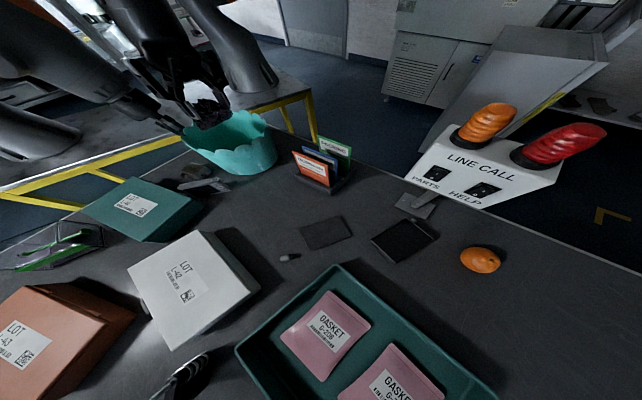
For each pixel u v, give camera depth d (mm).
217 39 605
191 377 235
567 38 846
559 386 247
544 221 1214
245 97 758
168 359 275
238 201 424
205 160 499
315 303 305
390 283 322
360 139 1703
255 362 254
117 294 326
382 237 341
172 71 254
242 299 276
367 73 2383
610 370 254
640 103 1527
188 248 319
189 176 470
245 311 306
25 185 562
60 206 669
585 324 282
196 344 284
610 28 1325
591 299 300
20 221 1340
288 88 786
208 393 254
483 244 353
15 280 344
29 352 247
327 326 275
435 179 244
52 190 1488
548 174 172
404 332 281
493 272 326
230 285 285
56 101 2246
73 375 251
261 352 273
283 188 440
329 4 2160
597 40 824
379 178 447
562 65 764
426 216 383
